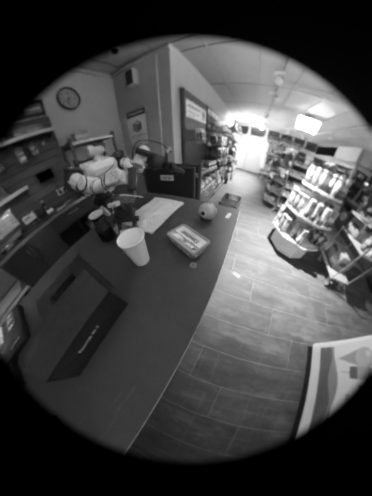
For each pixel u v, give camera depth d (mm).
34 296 265
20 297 566
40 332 110
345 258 915
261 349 809
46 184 777
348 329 678
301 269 1384
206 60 520
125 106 965
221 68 648
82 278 204
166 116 1012
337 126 954
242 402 504
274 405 427
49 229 809
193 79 817
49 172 735
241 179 4226
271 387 549
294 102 985
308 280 1253
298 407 348
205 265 400
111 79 603
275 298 1147
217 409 485
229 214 613
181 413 468
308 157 1380
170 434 329
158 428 360
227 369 725
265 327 948
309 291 1143
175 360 214
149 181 1787
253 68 526
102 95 700
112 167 649
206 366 756
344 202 1825
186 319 285
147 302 313
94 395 125
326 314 895
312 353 612
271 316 1016
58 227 903
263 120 2702
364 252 602
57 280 332
